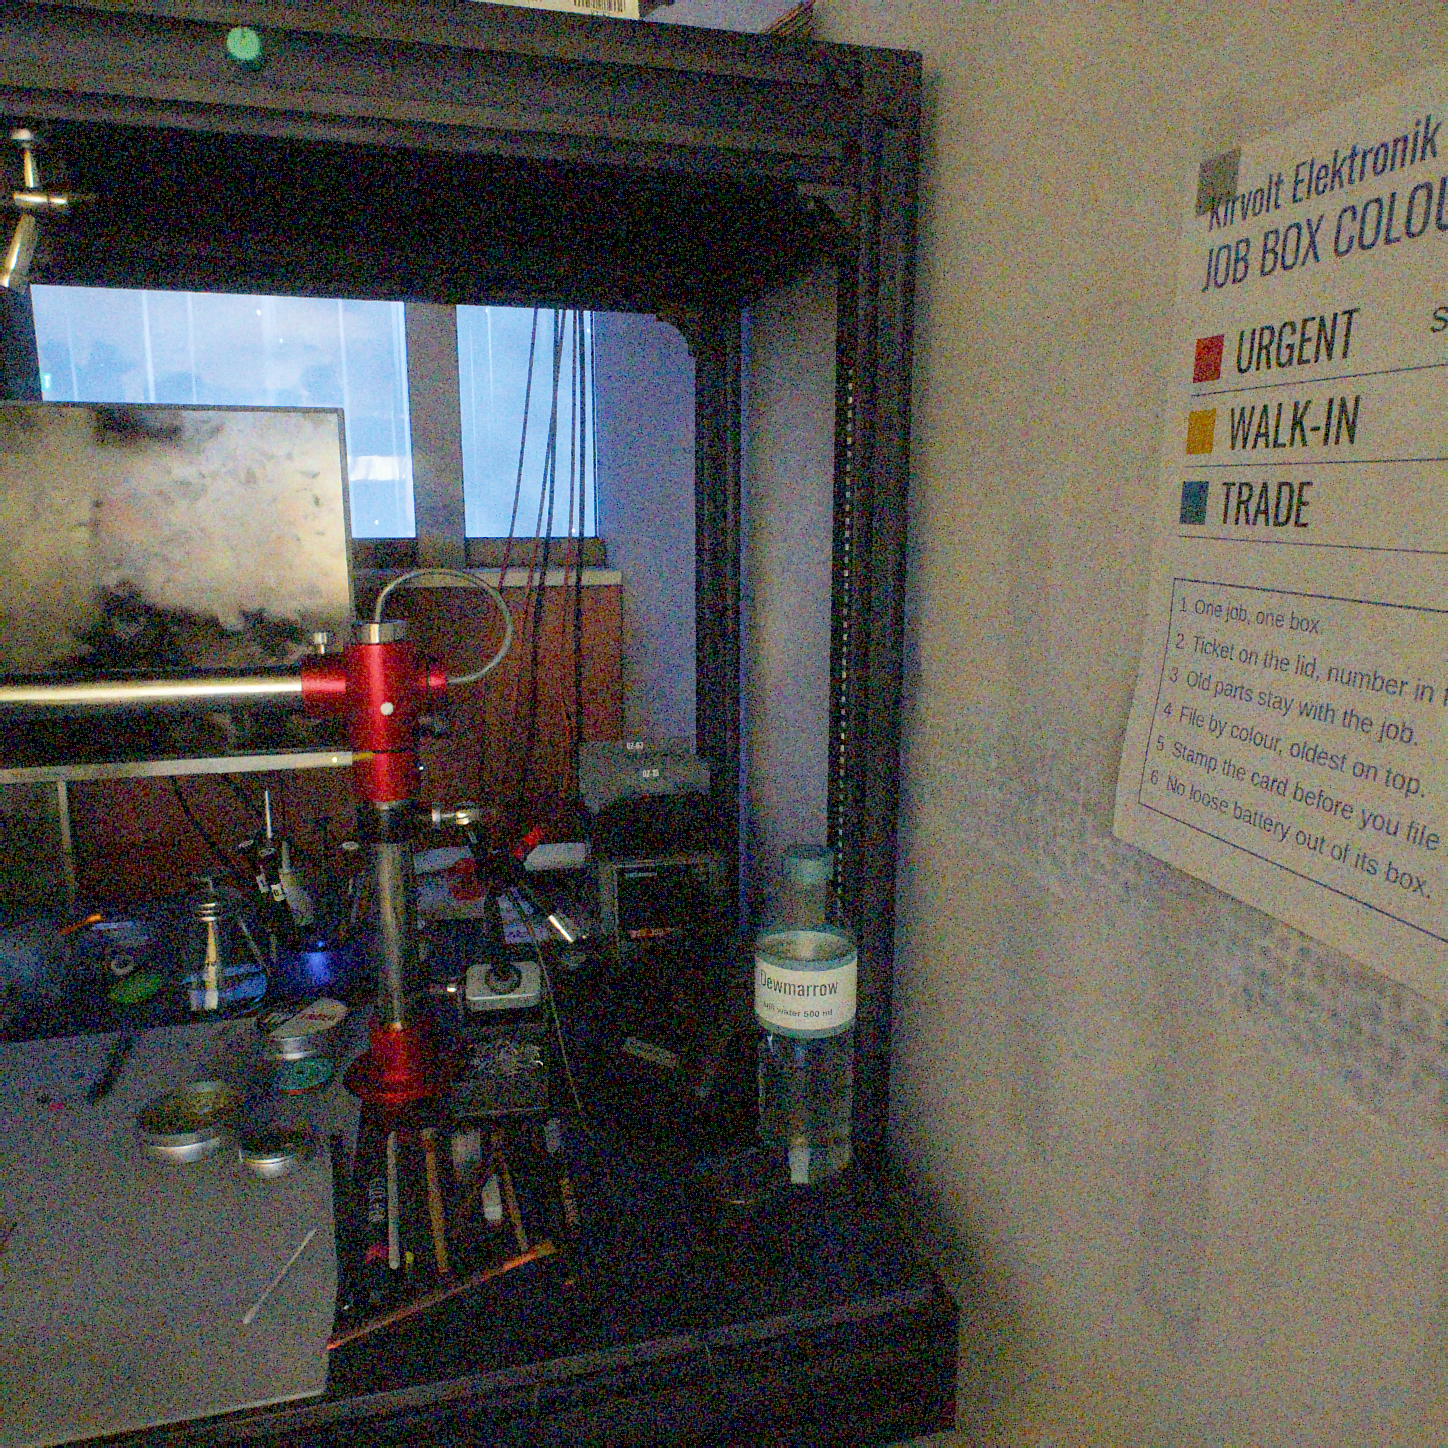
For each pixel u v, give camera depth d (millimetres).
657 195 899
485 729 1918
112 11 550
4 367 1020
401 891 783
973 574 657
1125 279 501
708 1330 563
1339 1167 402
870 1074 775
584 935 994
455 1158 698
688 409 1366
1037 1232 618
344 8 575
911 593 744
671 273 1037
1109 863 522
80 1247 622
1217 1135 466
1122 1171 535
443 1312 575
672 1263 613
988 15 609
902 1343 589
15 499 1003
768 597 1069
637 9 747
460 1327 565
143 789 1794
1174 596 476
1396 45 357
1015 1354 650
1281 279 408
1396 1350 381
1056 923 584
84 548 1024
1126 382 504
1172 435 473
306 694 766
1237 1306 459
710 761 1136
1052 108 552
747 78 633
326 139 584
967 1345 713
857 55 646
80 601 1032
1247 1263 452
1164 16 467
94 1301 579
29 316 1030
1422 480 353
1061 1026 584
